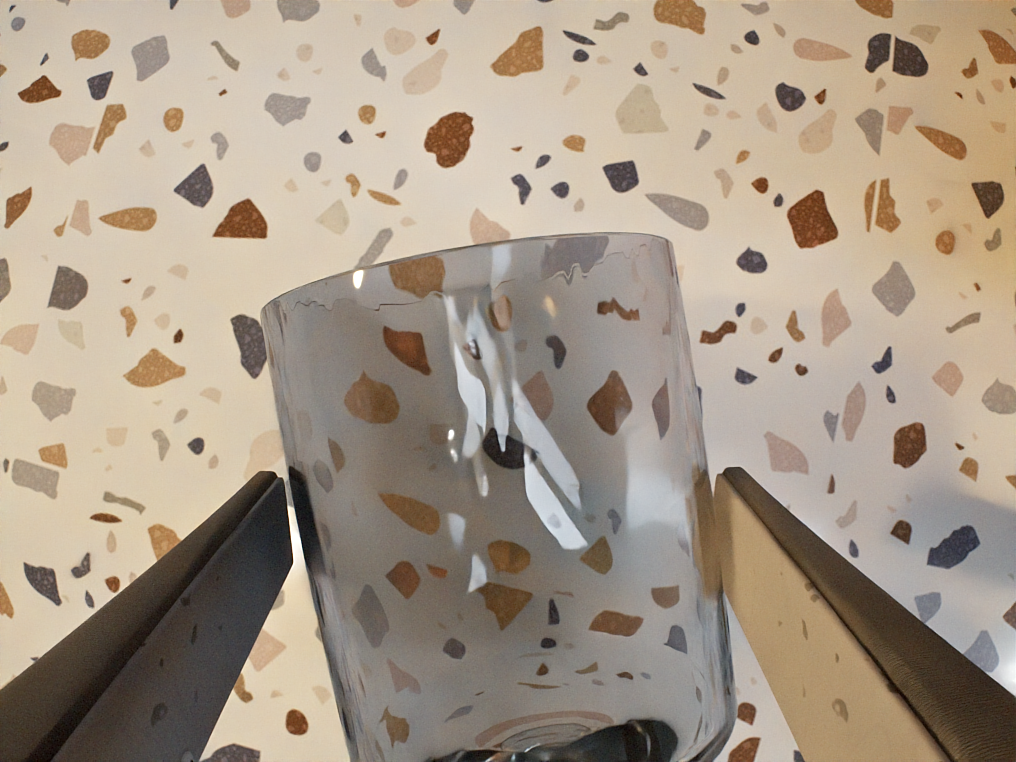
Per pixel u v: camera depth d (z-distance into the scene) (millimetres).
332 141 156
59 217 155
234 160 156
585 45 157
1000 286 154
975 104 157
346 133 156
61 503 151
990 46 158
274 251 154
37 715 51
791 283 154
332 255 154
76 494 151
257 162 156
